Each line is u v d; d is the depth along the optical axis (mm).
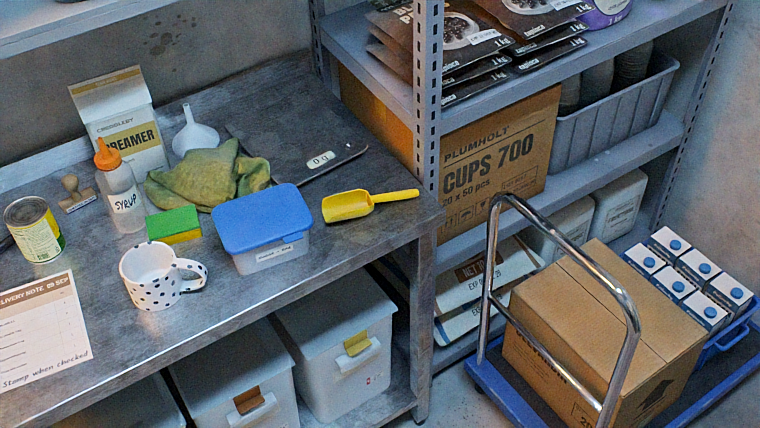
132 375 1268
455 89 1497
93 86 1403
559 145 1904
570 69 1613
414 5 1301
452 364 2224
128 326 1314
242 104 1725
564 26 1568
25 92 1472
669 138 2076
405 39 1476
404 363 2046
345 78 1811
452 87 1497
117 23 1490
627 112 1983
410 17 1510
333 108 1708
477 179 1748
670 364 1691
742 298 1911
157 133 1494
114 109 1420
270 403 1666
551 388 1885
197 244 1439
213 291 1362
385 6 1575
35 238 1369
